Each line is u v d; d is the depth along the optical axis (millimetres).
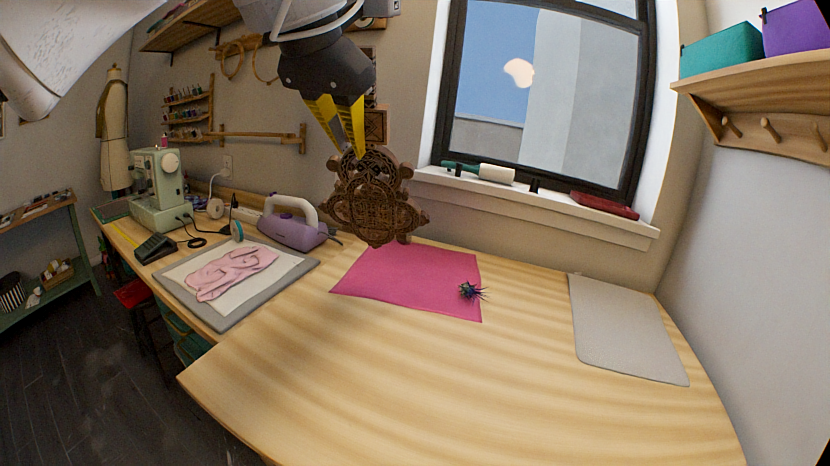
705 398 232
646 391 291
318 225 763
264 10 130
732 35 139
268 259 631
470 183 712
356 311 468
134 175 724
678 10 318
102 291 1177
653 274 612
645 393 288
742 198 286
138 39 1115
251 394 272
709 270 387
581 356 389
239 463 650
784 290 137
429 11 603
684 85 337
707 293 378
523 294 574
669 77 453
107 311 1050
